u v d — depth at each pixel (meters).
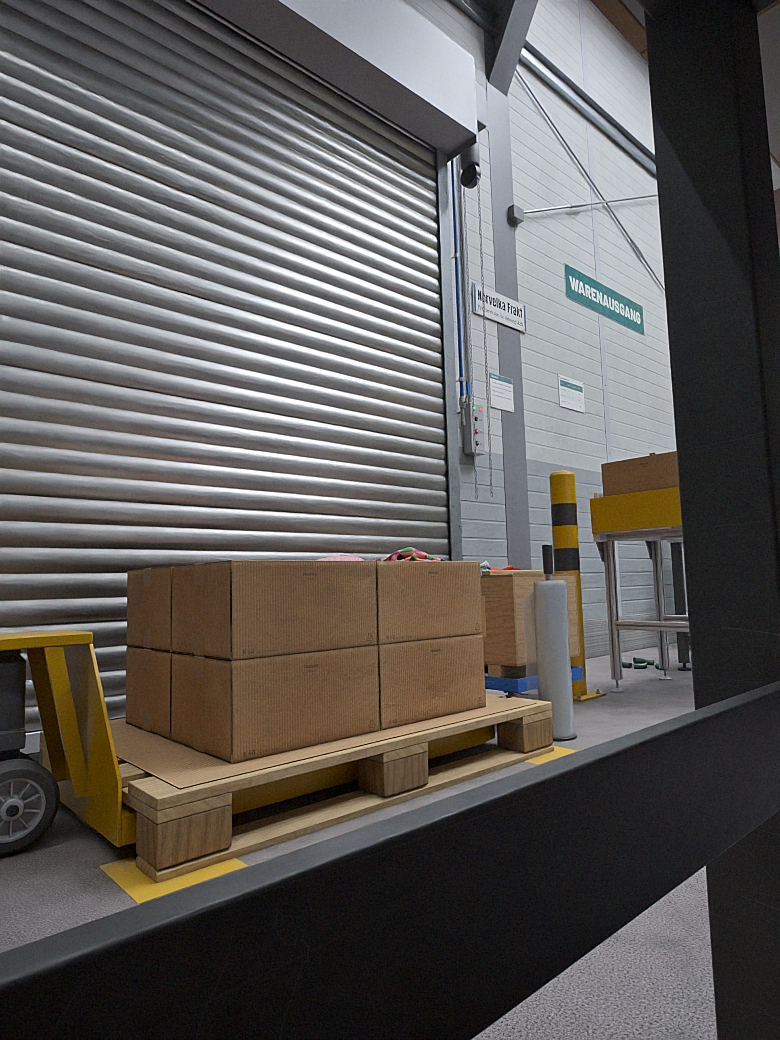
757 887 0.266
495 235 3.895
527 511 3.858
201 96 2.516
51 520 2.024
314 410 2.745
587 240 4.650
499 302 3.848
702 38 0.299
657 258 5.414
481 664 1.877
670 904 0.998
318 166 2.884
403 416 3.099
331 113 2.965
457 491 3.288
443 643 1.780
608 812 0.150
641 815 0.159
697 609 0.289
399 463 3.053
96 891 1.096
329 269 2.873
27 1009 0.070
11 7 2.084
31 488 1.990
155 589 1.666
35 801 1.297
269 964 0.089
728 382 0.284
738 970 0.270
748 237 0.281
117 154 2.268
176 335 2.358
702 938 0.901
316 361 2.777
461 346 3.477
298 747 1.442
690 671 3.465
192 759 1.379
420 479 3.136
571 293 4.420
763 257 0.289
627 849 0.154
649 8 0.309
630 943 0.894
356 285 2.971
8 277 1.999
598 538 2.900
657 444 5.097
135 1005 0.077
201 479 2.372
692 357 0.296
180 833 1.154
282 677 1.430
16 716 1.317
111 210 2.237
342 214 2.953
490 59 4.031
